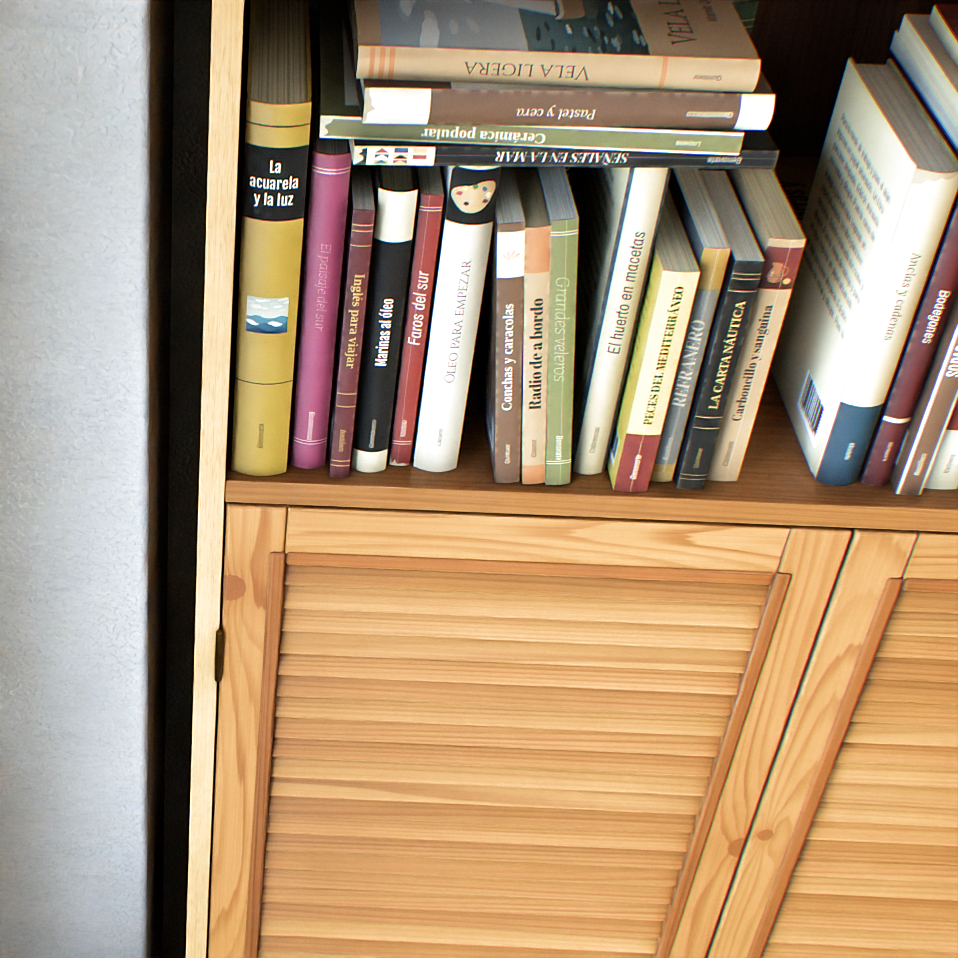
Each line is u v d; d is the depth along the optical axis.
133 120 1.084
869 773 1.320
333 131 1.004
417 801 1.357
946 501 1.154
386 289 1.073
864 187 1.100
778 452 1.194
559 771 1.338
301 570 1.212
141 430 1.241
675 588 1.208
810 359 1.188
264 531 1.182
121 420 1.236
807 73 1.389
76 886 1.580
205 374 1.099
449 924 1.456
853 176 1.120
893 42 1.148
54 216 1.131
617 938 1.466
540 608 1.224
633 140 0.997
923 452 1.136
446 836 1.384
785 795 1.331
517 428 1.130
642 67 0.973
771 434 1.210
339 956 1.499
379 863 1.413
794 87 1.397
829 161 1.167
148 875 1.600
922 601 1.205
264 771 1.335
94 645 1.382
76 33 1.049
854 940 1.449
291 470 1.166
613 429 1.150
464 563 1.191
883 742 1.293
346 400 1.119
